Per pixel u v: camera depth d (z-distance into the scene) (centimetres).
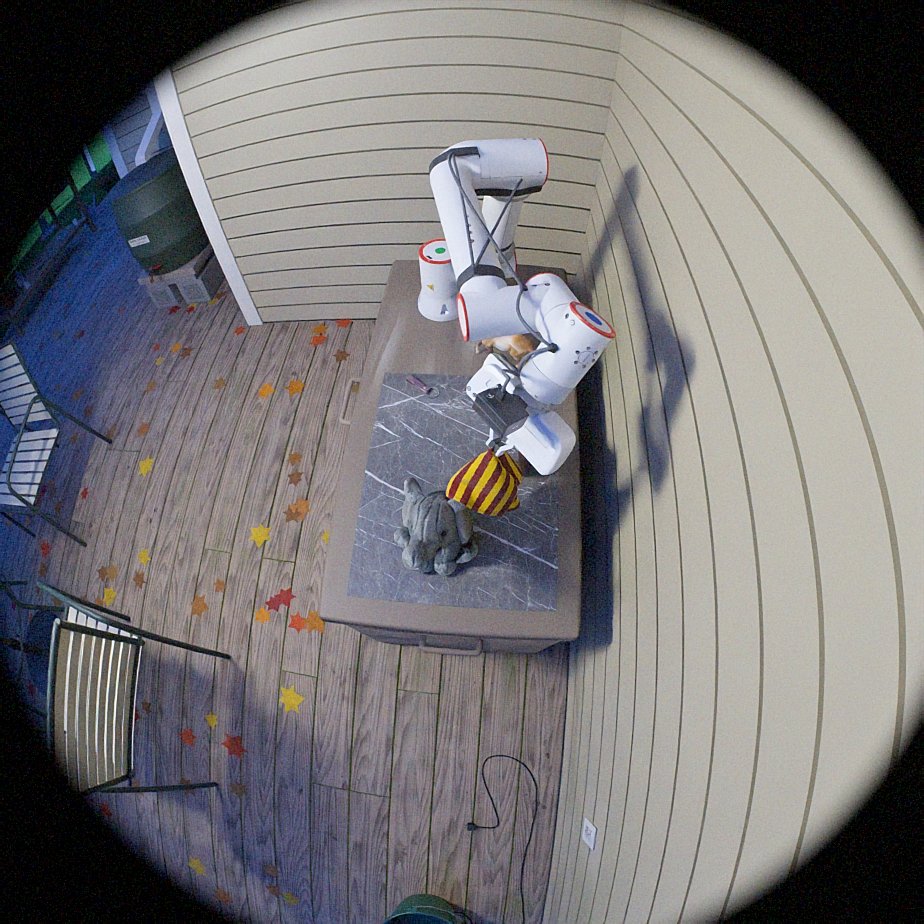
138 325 218.4
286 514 169.8
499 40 87.4
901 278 21.4
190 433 185.4
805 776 27.6
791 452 41.9
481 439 116.2
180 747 127.6
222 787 122.7
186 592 155.2
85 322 225.6
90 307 231.7
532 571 102.5
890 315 24.0
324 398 192.4
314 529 168.1
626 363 109.2
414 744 136.4
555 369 65.1
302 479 176.5
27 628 137.5
